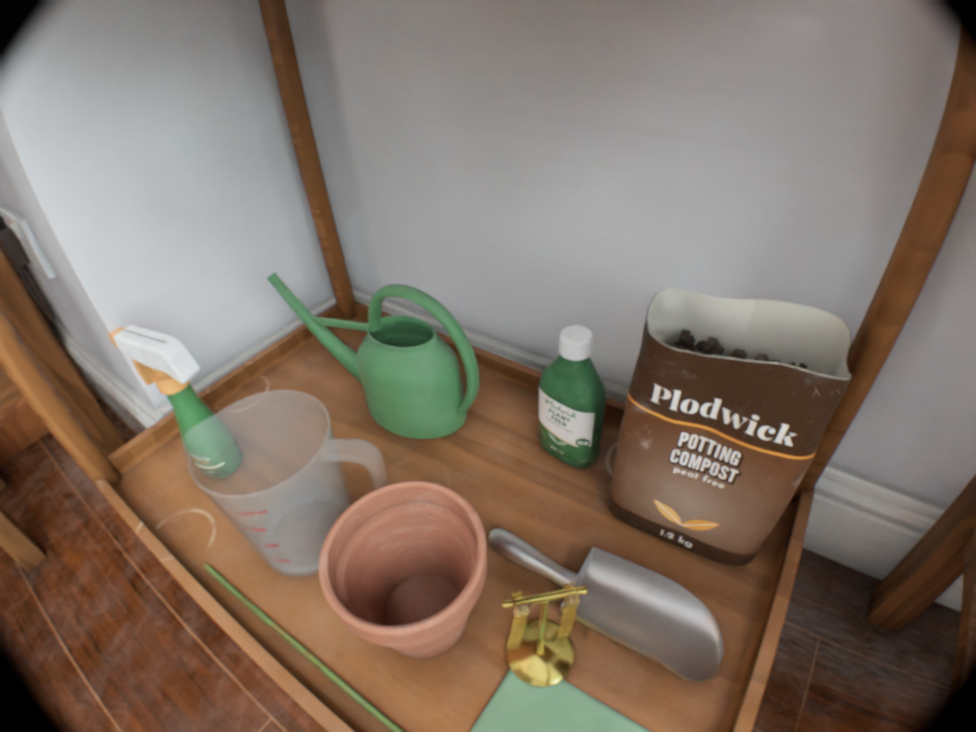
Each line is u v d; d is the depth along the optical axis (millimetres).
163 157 545
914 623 492
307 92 658
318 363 715
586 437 510
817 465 454
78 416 600
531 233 582
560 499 517
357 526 399
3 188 554
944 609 497
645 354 370
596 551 445
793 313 364
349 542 392
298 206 728
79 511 669
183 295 623
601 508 506
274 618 429
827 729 424
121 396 689
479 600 438
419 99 564
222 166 610
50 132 437
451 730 356
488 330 721
